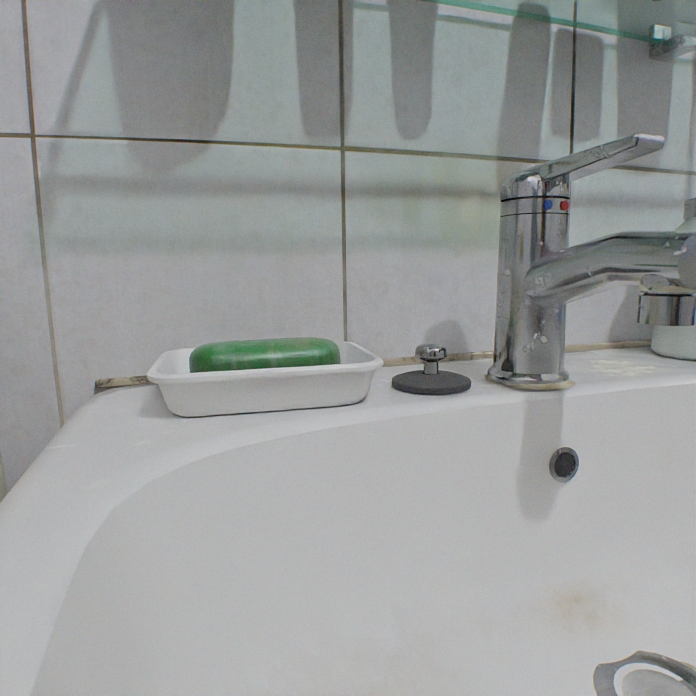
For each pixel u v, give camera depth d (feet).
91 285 1.051
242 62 1.069
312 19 1.098
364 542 0.856
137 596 0.557
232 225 1.118
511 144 1.289
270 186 1.129
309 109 1.127
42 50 0.956
